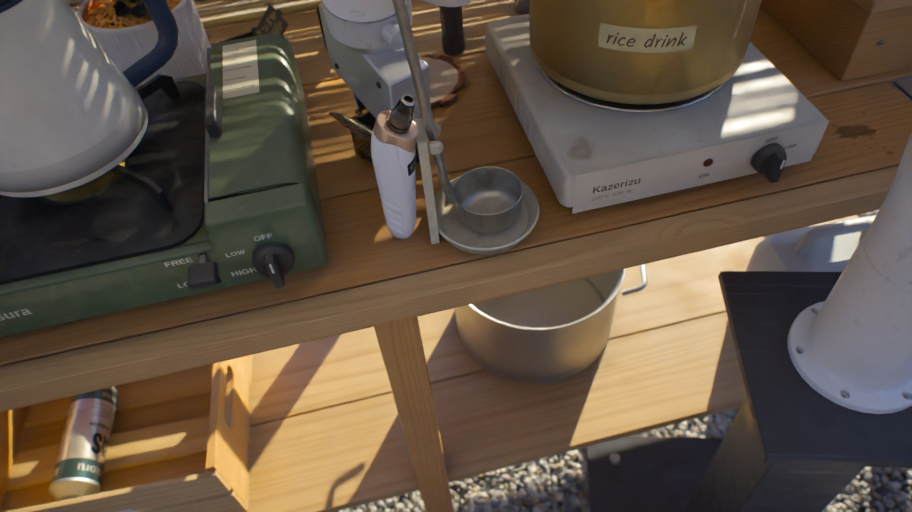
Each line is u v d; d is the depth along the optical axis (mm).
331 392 1112
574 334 997
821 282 723
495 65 784
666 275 1225
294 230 576
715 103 663
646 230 639
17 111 524
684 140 630
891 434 607
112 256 567
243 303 613
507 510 1217
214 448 898
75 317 593
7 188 565
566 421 1050
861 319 573
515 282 622
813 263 972
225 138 622
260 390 1124
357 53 602
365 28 554
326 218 678
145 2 597
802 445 606
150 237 579
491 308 1198
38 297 565
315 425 1075
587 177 612
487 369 1112
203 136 667
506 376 1093
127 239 579
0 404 580
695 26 582
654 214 651
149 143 666
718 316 1159
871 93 750
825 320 622
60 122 544
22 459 1059
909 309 533
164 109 702
